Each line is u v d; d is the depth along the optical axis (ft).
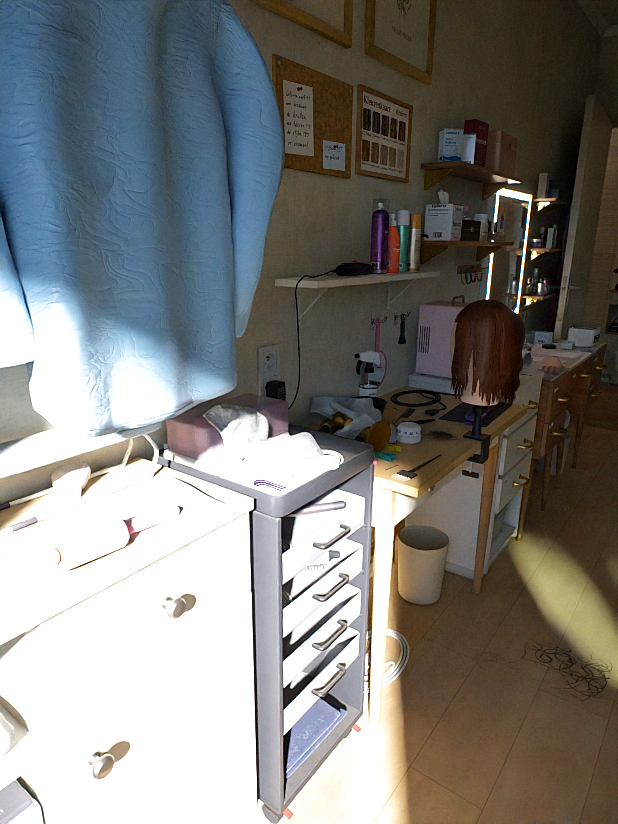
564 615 6.647
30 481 3.349
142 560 2.680
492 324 4.678
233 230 2.963
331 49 4.831
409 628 6.402
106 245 2.278
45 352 2.149
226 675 3.430
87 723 2.626
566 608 6.775
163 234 2.496
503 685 5.586
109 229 2.280
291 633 4.325
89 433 2.233
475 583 7.014
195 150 2.690
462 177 7.323
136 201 2.348
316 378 5.566
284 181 4.660
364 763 4.737
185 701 3.165
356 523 4.208
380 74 5.489
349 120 5.157
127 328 2.426
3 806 2.666
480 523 6.767
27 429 3.275
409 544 7.155
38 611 2.281
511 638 6.252
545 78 9.348
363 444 4.215
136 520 2.820
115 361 2.397
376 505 4.449
